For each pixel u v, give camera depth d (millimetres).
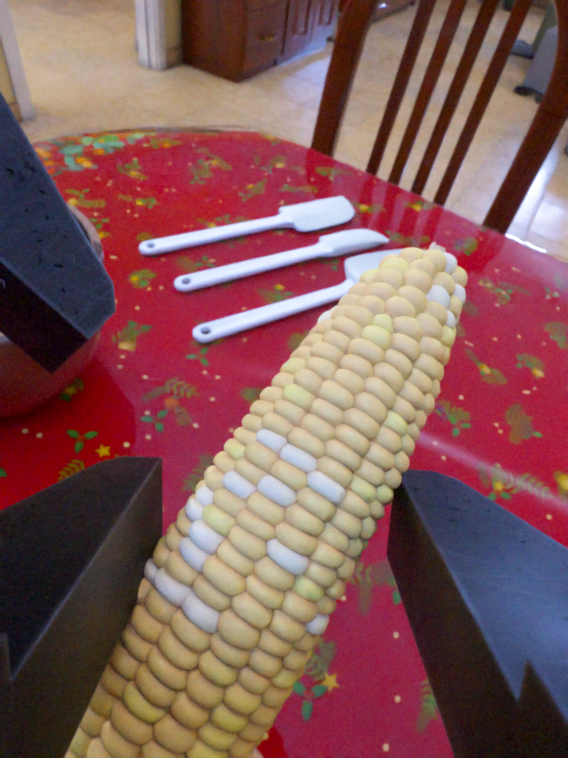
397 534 121
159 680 99
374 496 112
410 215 599
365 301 123
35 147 568
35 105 2232
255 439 117
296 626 104
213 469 124
